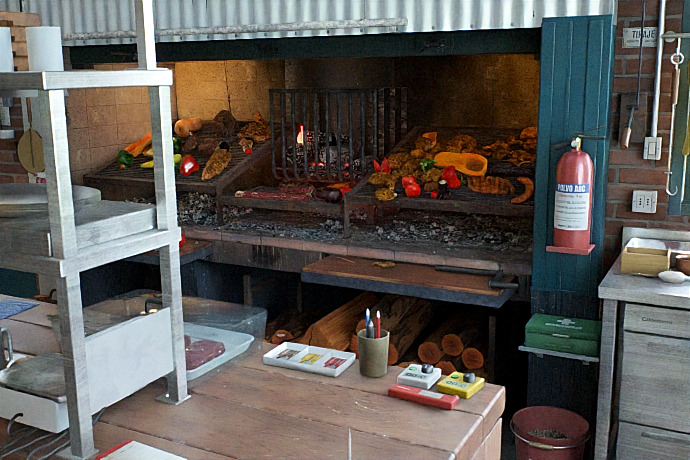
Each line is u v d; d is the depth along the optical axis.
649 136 2.793
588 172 2.708
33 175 4.385
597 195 2.821
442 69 4.212
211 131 4.744
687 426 2.431
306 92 4.148
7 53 1.384
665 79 2.732
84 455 1.379
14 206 1.405
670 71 2.719
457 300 3.015
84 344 1.356
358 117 4.469
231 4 3.444
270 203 3.795
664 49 2.715
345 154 4.335
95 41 3.875
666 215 2.817
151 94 1.489
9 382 1.510
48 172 1.279
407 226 3.875
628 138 2.641
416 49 3.307
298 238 3.659
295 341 3.783
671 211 2.804
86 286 4.545
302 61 4.607
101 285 4.654
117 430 1.495
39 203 1.406
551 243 2.936
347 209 3.626
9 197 1.592
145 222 1.522
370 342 1.713
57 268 1.298
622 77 2.801
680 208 2.789
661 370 2.437
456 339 3.340
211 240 3.857
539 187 2.911
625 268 2.569
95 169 4.531
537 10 2.822
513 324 3.688
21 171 4.425
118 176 4.703
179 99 5.115
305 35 3.287
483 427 1.548
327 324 3.548
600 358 2.503
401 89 4.309
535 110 4.015
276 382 1.714
